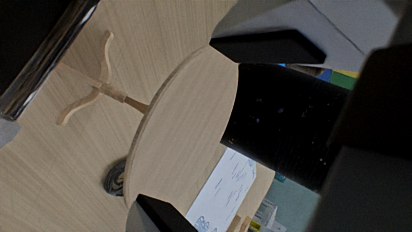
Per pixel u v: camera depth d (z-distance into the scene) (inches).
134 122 8.01
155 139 3.98
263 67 11.76
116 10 5.98
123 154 8.20
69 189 6.99
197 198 15.24
